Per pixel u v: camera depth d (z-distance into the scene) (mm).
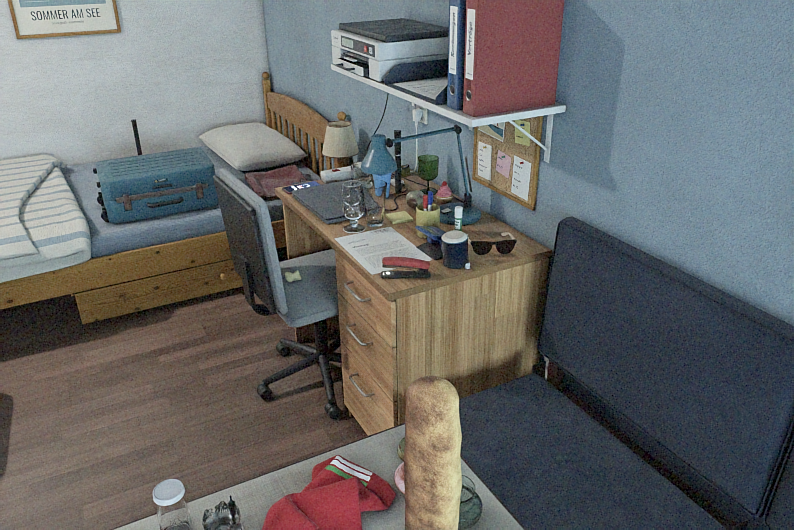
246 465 2357
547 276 2233
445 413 932
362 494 1212
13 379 2830
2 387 2781
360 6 3011
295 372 2714
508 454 1768
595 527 1554
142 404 2668
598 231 1889
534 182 2165
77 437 2500
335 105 3520
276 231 3434
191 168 3218
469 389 2238
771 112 1421
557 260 1975
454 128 2295
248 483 1273
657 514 1581
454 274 2021
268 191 3478
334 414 2560
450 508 1009
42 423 2574
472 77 1825
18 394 2737
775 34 1376
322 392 2720
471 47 1798
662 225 1750
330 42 3396
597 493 1650
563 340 1994
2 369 2895
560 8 1858
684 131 1626
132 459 2392
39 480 2307
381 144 2267
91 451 2432
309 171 3825
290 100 3973
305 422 2557
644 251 1826
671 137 1663
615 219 1896
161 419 2585
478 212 2393
